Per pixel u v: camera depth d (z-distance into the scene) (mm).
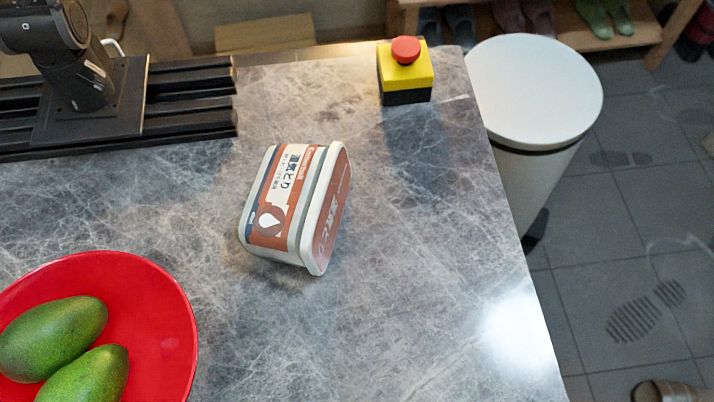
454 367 553
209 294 596
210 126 676
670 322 1437
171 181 672
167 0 1716
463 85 745
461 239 626
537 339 566
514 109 1047
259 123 716
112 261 535
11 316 517
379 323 577
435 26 1805
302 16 1808
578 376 1370
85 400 463
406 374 550
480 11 1860
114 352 505
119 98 674
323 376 550
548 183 1185
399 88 696
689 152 1714
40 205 656
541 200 1272
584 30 1807
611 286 1490
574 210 1613
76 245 628
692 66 1899
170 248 625
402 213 645
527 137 1020
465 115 719
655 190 1644
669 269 1514
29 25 549
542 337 567
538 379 546
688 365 1380
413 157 685
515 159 1072
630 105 1813
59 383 466
